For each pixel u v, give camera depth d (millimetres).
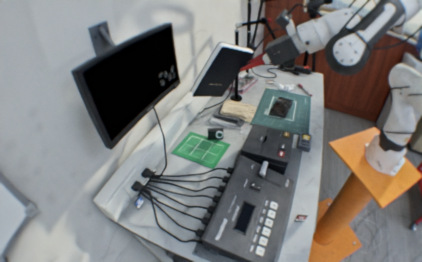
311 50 498
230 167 636
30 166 316
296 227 544
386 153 630
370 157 701
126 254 728
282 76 1193
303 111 925
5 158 253
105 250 603
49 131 351
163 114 784
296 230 538
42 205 357
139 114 486
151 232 538
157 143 679
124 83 406
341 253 1142
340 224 982
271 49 535
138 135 673
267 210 538
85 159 475
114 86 381
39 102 309
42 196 355
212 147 766
